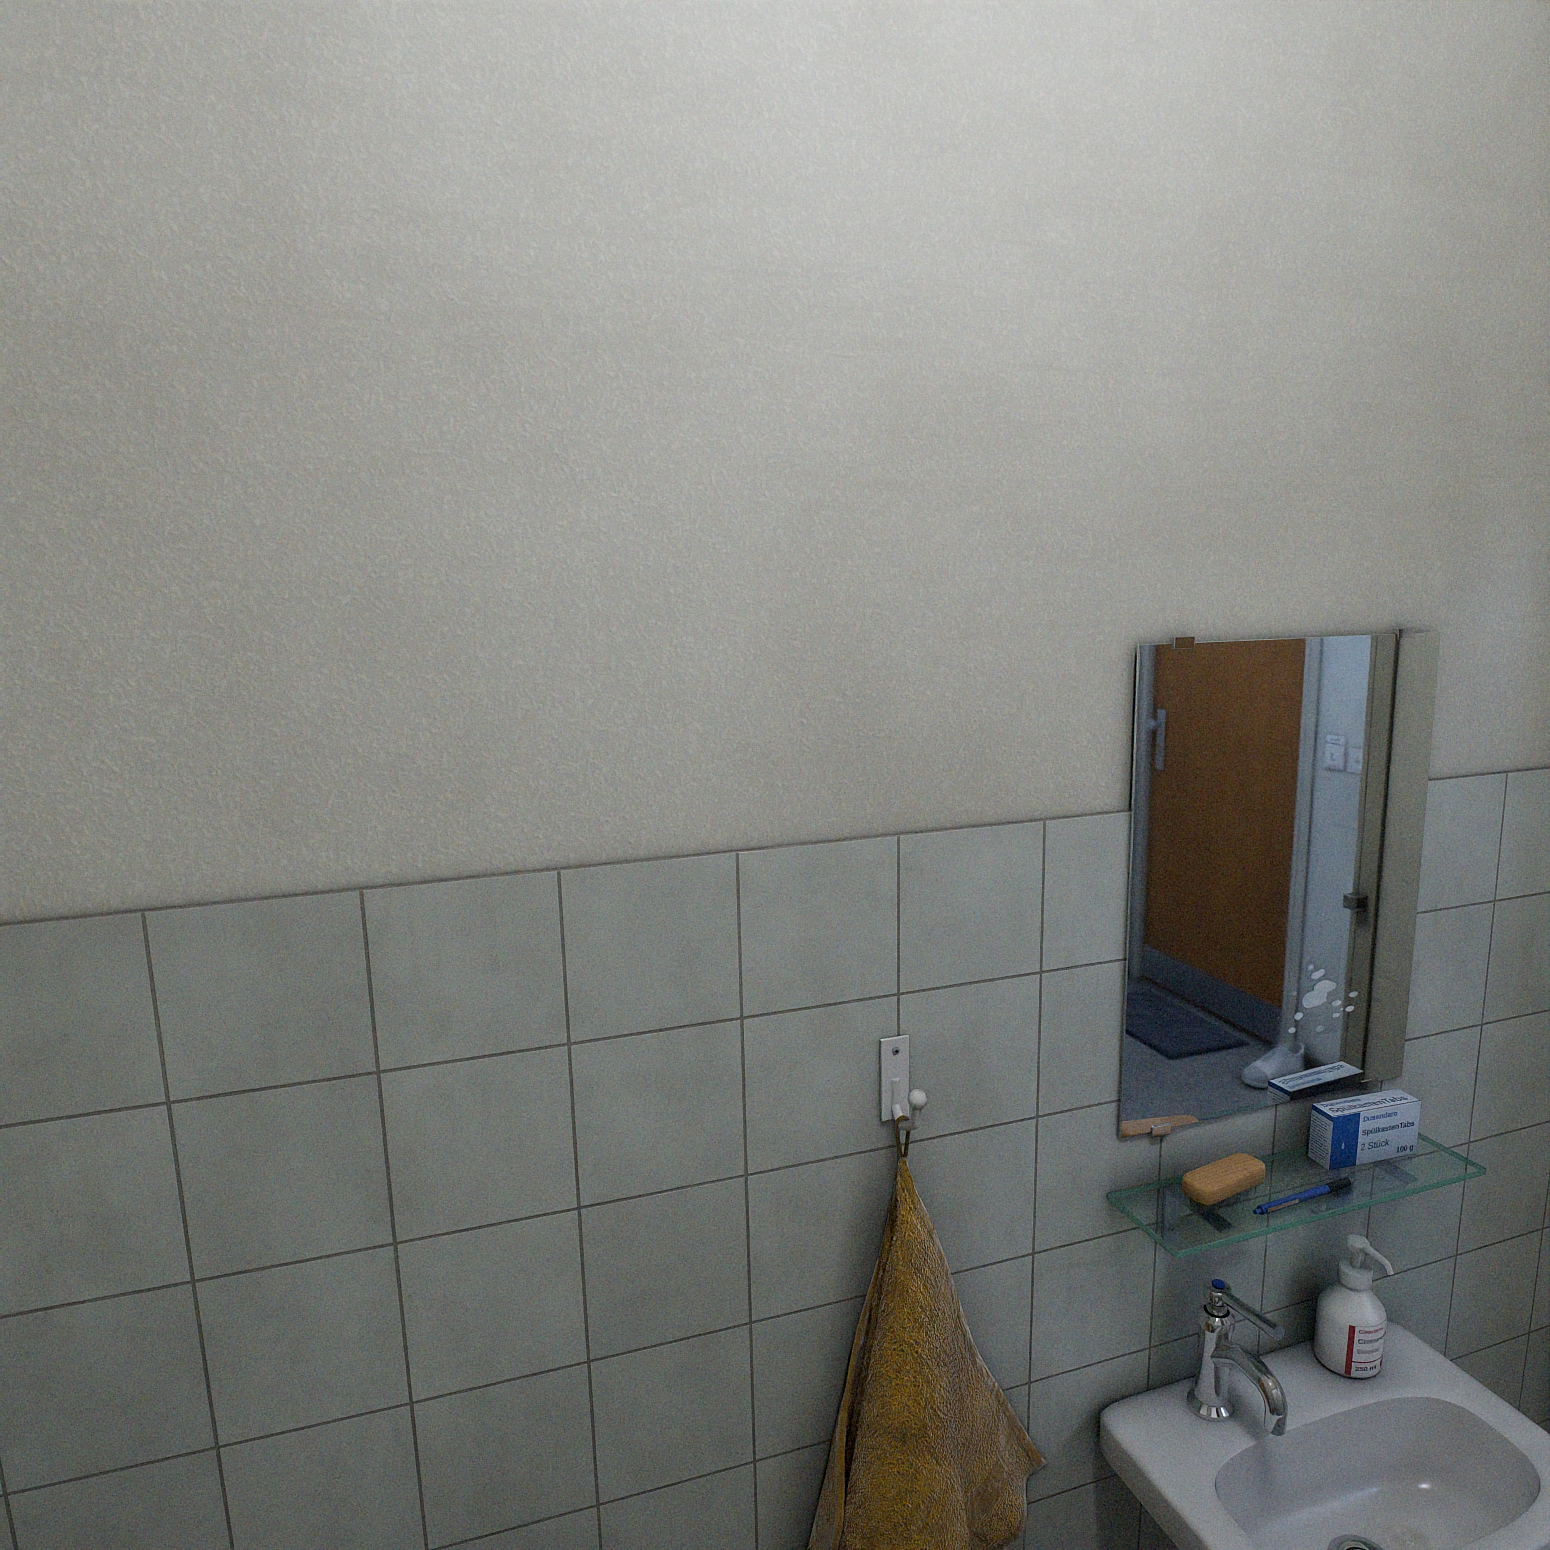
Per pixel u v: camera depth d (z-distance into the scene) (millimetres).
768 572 902
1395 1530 1108
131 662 762
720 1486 1023
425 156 770
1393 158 1037
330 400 776
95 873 776
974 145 900
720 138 834
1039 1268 1105
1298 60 986
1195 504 1026
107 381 730
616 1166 936
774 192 854
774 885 942
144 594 758
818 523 909
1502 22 1054
